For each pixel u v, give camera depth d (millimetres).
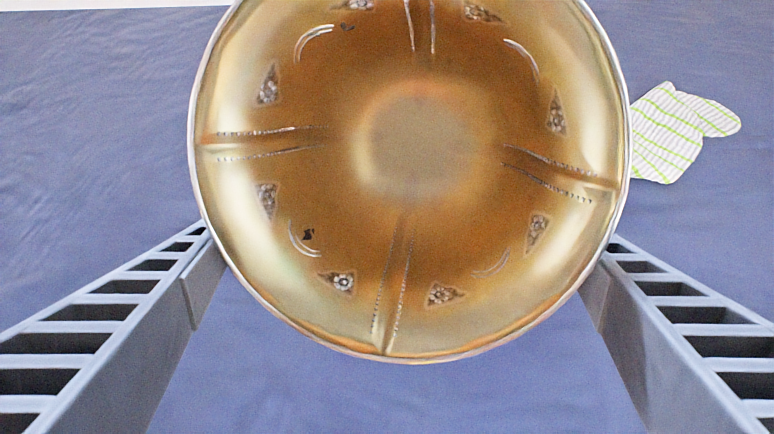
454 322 118
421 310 122
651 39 609
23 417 66
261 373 405
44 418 64
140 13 716
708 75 567
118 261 476
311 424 380
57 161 558
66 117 599
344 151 152
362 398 388
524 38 104
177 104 600
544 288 111
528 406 377
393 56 139
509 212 133
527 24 101
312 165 143
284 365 407
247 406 391
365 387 393
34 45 687
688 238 450
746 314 85
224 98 109
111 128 583
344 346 118
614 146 99
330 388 394
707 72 570
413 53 138
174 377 408
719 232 451
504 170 141
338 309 121
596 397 377
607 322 102
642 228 459
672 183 485
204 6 716
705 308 89
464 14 109
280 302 119
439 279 130
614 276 99
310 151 142
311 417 383
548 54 102
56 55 671
